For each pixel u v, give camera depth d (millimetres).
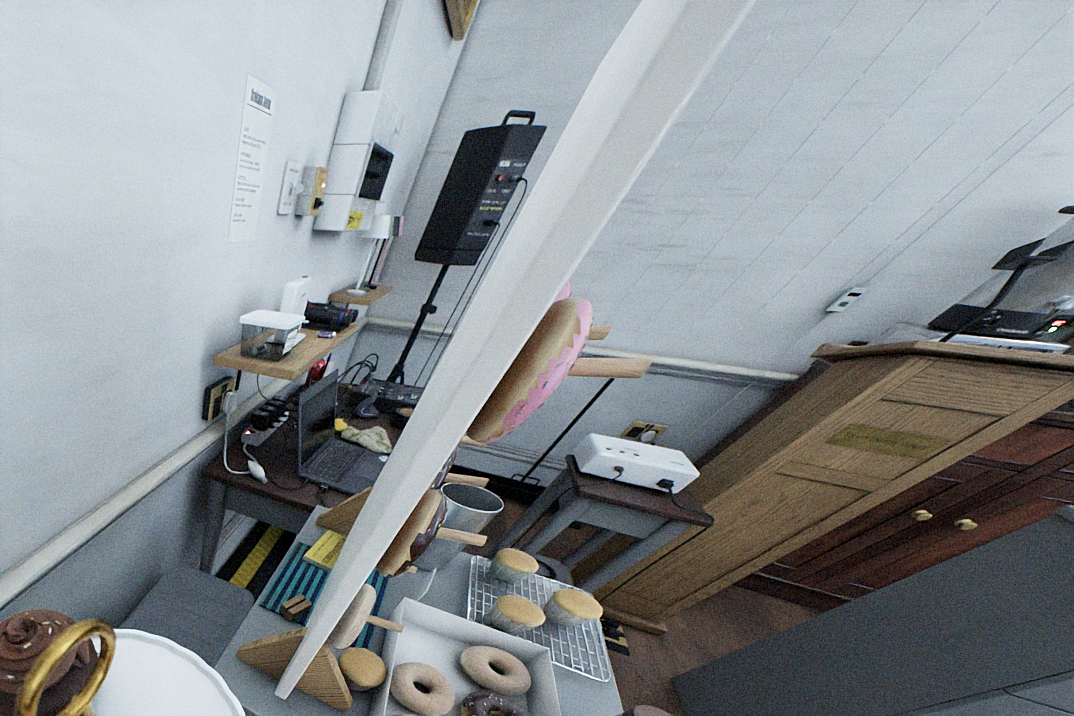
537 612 563
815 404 1168
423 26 1164
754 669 1271
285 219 944
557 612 600
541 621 560
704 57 118
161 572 1281
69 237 478
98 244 518
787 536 1311
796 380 1697
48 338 515
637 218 1682
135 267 593
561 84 1580
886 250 1446
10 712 181
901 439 1078
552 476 2389
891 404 1054
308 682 505
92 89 424
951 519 1459
